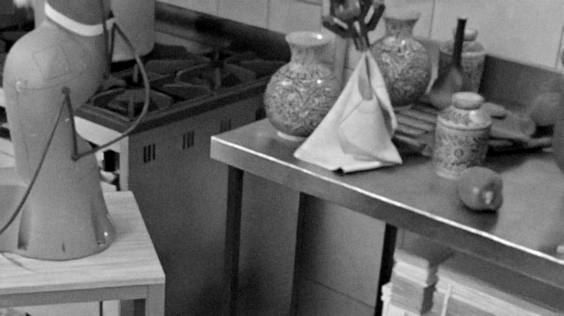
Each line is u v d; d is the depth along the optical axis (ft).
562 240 6.577
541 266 6.447
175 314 9.659
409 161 7.678
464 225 6.764
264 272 10.314
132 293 7.363
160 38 10.525
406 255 7.397
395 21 8.255
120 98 9.025
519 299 6.855
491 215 6.891
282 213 10.167
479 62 8.640
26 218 7.555
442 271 7.223
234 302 8.744
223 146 8.049
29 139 7.217
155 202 8.963
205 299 9.866
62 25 7.078
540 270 6.460
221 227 9.647
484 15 8.930
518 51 8.816
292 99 7.790
